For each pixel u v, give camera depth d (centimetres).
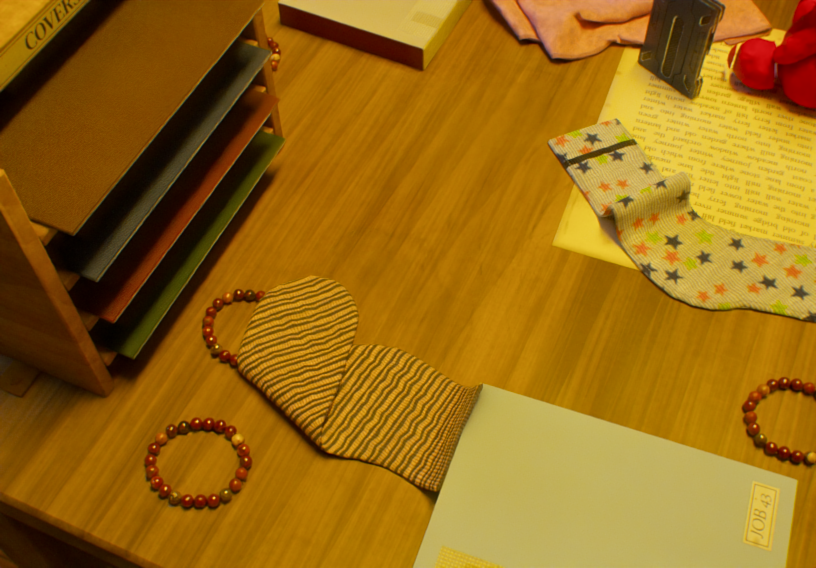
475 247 70.1
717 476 57.0
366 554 56.9
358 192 73.2
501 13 83.3
